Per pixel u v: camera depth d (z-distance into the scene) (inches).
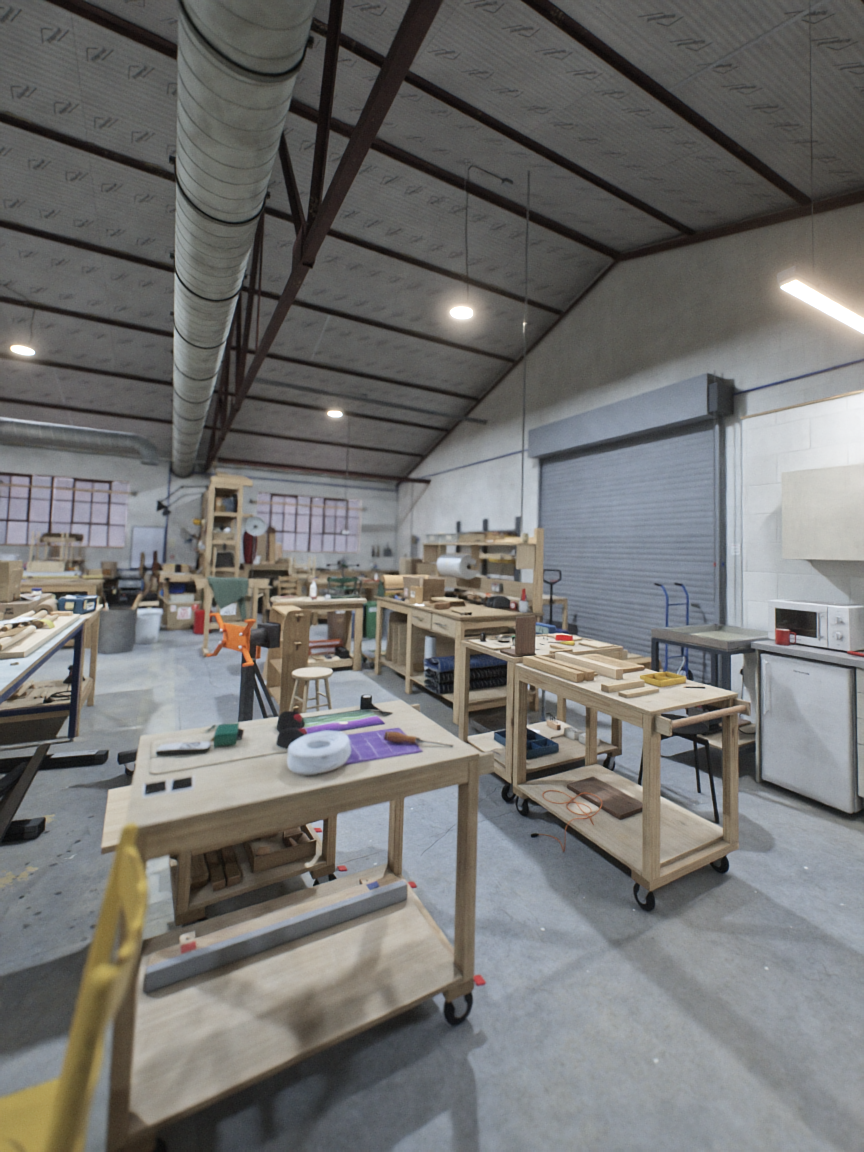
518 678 106.52
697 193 201.18
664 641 138.90
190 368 168.83
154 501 420.25
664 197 208.93
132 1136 41.16
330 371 343.31
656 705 80.40
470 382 376.94
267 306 281.30
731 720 87.86
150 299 266.59
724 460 217.23
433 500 459.27
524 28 134.66
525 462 341.11
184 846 43.75
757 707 125.57
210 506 351.83
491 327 321.51
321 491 492.13
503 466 363.81
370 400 339.71
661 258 251.74
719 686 210.46
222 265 106.13
